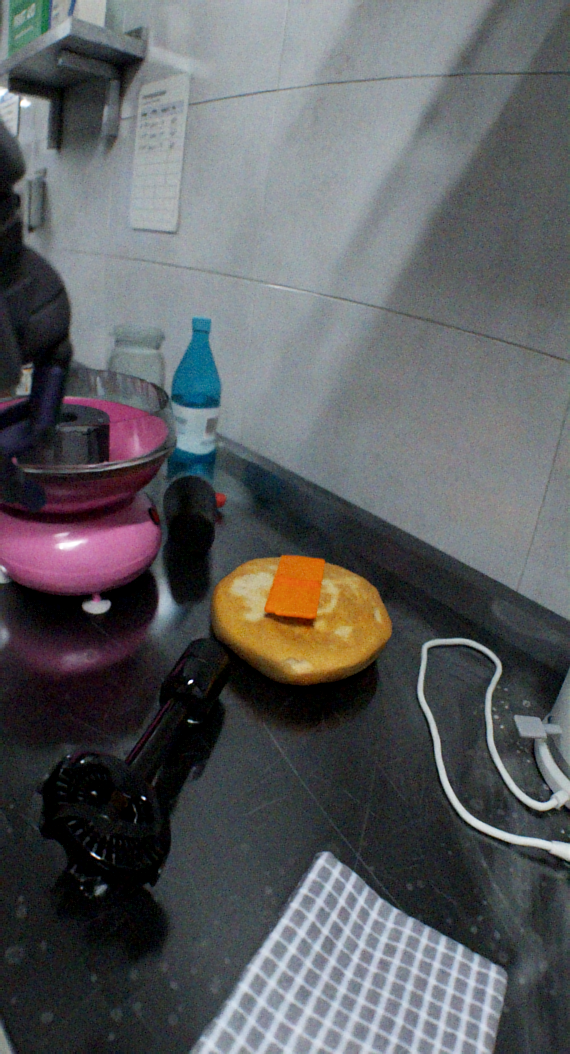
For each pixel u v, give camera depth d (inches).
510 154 24.72
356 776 19.32
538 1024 12.06
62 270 61.74
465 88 25.51
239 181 38.52
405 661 25.73
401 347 31.62
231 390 43.14
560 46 21.77
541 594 27.98
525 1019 12.17
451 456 30.56
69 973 11.93
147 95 44.41
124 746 18.88
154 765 15.96
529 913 14.96
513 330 26.63
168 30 41.21
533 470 27.22
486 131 25.30
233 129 37.97
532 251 25.07
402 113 28.39
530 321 25.89
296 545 34.45
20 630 23.24
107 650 23.21
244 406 42.36
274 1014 9.67
